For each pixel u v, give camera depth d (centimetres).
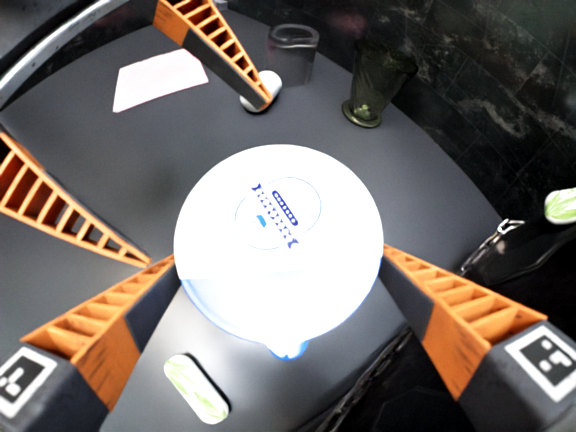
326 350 20.1
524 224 17.1
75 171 25.3
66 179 24.6
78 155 26.5
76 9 5.5
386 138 33.3
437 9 20.5
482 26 17.3
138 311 6.7
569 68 11.0
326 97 35.9
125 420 14.1
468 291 6.2
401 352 18.0
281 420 16.7
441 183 30.9
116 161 26.6
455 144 31.9
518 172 24.0
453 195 30.3
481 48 19.4
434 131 34.0
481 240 27.5
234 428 15.8
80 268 20.2
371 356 20.1
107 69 36.8
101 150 27.2
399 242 25.9
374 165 30.5
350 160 30.3
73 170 25.3
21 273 17.9
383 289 23.3
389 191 28.9
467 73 23.5
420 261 8.8
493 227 28.9
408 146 33.3
